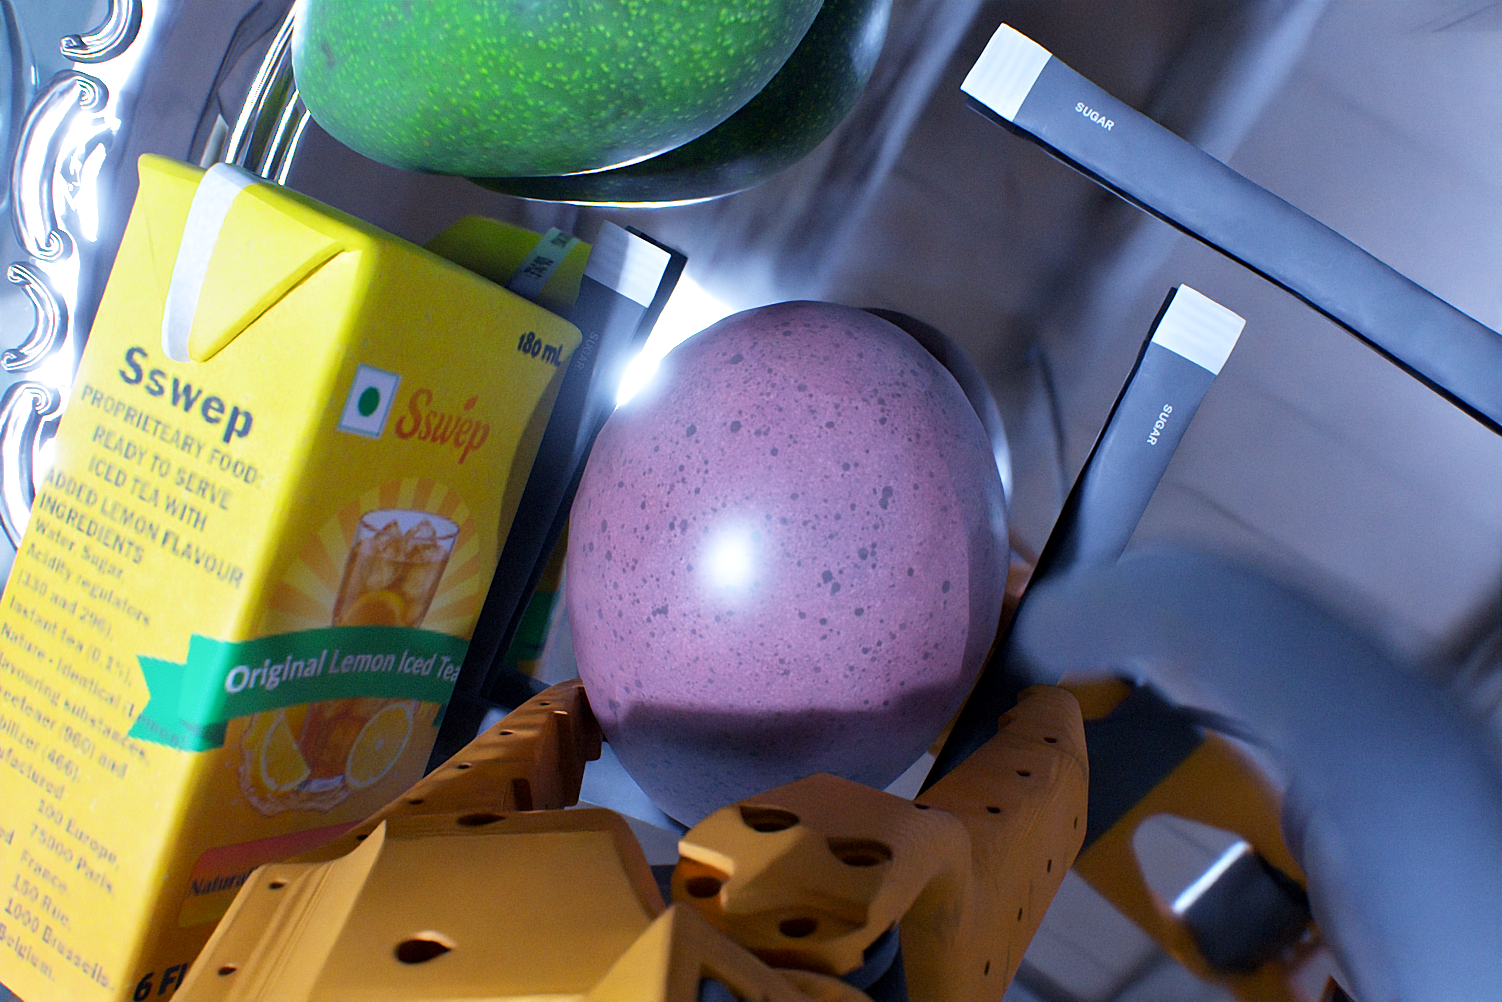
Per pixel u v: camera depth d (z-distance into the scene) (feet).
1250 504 0.637
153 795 0.508
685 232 0.673
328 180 0.707
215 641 0.504
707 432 0.493
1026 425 0.653
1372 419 0.621
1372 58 0.601
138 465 0.527
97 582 0.529
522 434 0.630
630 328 0.666
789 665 0.489
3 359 0.701
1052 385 0.648
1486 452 0.613
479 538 0.628
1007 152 0.638
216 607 0.505
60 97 0.676
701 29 0.517
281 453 0.501
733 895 0.355
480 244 0.695
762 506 0.480
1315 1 0.602
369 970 0.331
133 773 0.513
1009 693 0.644
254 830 0.551
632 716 0.533
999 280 0.646
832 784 0.427
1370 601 0.632
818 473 0.480
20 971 0.526
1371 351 0.617
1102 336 0.640
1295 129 0.611
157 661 0.513
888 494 0.486
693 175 0.669
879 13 0.641
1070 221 0.636
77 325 0.705
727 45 0.529
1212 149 0.620
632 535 0.502
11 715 0.541
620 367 0.674
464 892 0.361
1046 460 0.653
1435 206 0.604
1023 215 0.640
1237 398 0.632
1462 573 0.622
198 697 0.504
